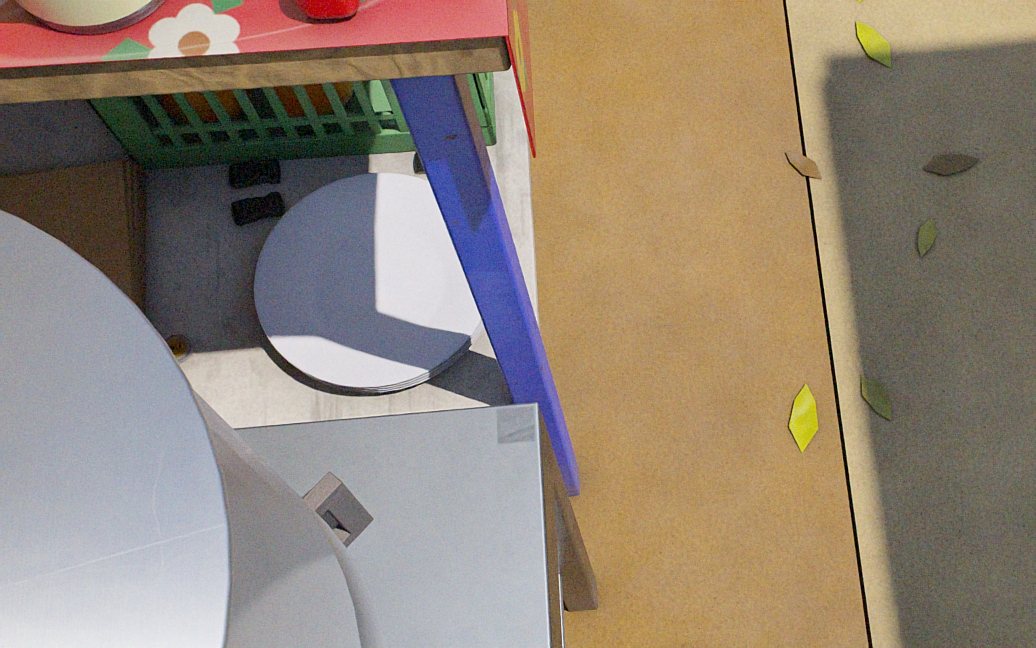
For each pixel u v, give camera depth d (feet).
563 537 3.317
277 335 3.475
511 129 3.820
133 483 1.418
